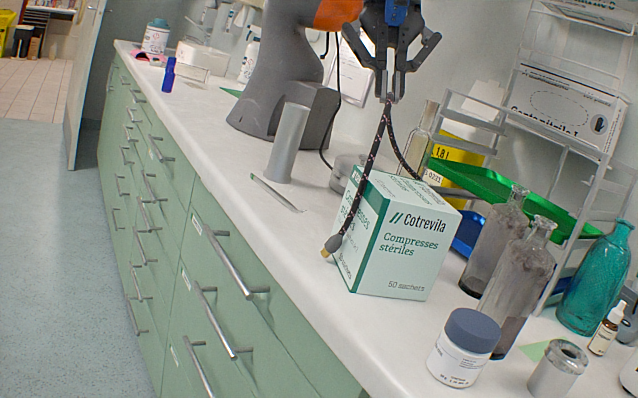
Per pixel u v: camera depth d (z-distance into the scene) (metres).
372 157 0.492
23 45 5.442
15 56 5.446
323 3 0.961
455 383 0.361
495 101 0.905
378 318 0.450
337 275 0.515
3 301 1.317
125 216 1.555
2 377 1.009
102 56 3.324
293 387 0.541
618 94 0.715
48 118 3.421
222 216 0.761
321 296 0.465
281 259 0.529
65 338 1.315
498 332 0.363
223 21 2.499
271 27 1.014
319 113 1.032
